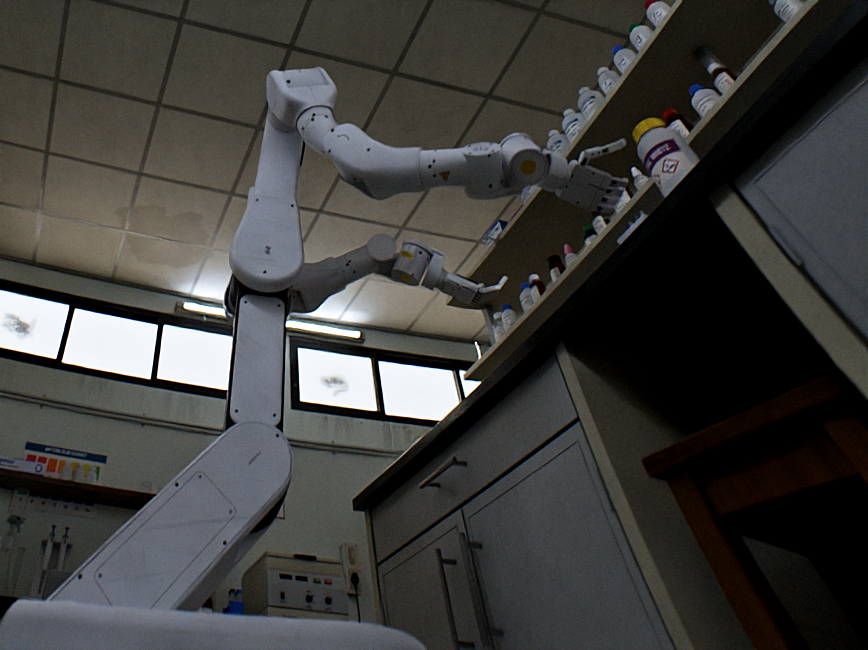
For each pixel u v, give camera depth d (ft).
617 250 3.367
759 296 3.467
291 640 2.207
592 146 6.026
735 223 2.807
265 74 9.712
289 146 5.373
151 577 2.722
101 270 12.643
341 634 2.235
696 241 3.196
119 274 12.693
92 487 9.135
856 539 2.758
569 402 3.527
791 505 2.915
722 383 3.749
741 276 3.363
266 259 4.260
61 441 10.090
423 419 12.217
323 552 9.717
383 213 11.397
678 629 2.632
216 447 3.237
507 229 6.764
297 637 2.216
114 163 10.889
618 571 2.947
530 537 3.524
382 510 5.190
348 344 13.156
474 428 4.319
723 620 2.686
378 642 2.234
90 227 11.885
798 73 2.594
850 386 2.379
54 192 11.375
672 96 5.652
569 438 3.448
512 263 7.078
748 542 2.989
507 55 9.379
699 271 3.343
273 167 5.231
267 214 4.591
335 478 10.744
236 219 11.592
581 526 3.207
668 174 3.250
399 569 4.705
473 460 4.223
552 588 3.288
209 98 10.009
